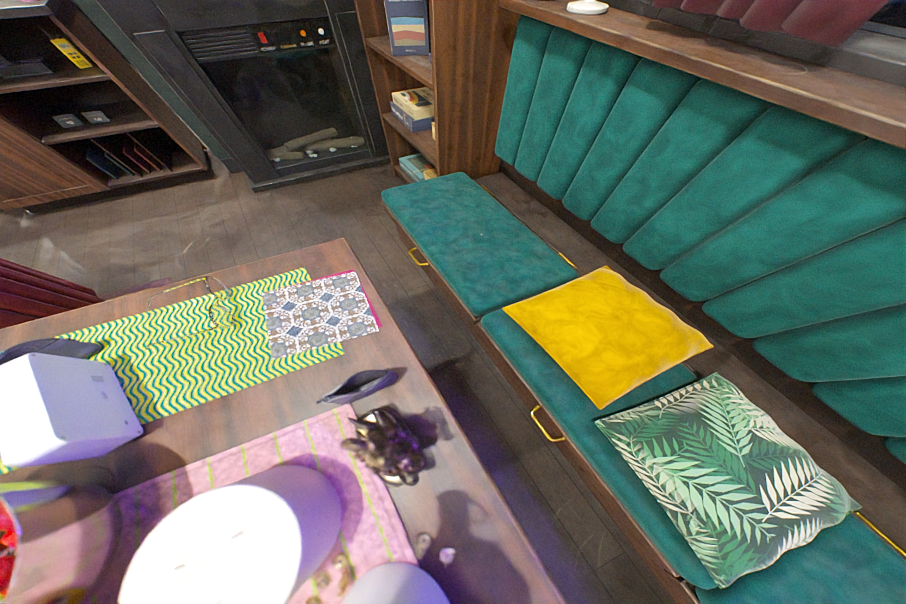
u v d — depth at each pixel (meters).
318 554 0.281
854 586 0.501
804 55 0.469
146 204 1.751
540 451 1.002
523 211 1.179
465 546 0.326
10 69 1.249
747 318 0.669
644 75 0.595
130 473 0.366
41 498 0.278
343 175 1.920
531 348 0.753
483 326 0.838
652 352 0.652
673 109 0.601
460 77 0.917
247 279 0.541
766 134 0.489
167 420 0.401
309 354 0.456
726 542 0.475
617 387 0.630
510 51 0.903
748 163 0.527
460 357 1.197
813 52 0.460
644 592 0.805
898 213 0.422
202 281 0.538
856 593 0.497
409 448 0.284
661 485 0.531
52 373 0.359
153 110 1.512
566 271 0.899
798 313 0.580
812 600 0.492
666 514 0.558
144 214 1.700
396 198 1.102
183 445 0.384
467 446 0.383
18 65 1.247
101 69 1.337
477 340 1.145
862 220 0.449
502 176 1.315
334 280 0.537
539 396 0.722
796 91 0.409
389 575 0.294
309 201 1.768
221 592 0.236
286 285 0.532
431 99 1.346
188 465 0.367
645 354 0.649
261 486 0.278
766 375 0.773
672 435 0.555
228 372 0.439
